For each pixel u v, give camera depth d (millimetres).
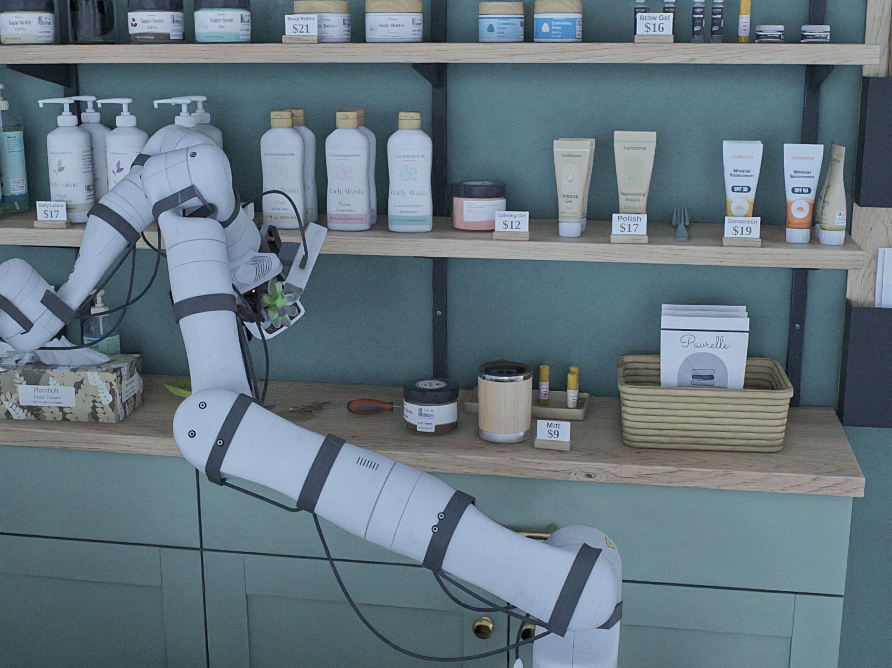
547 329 2113
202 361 1389
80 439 1929
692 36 1763
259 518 1927
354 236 1873
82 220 2010
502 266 2102
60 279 2257
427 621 1926
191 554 1965
